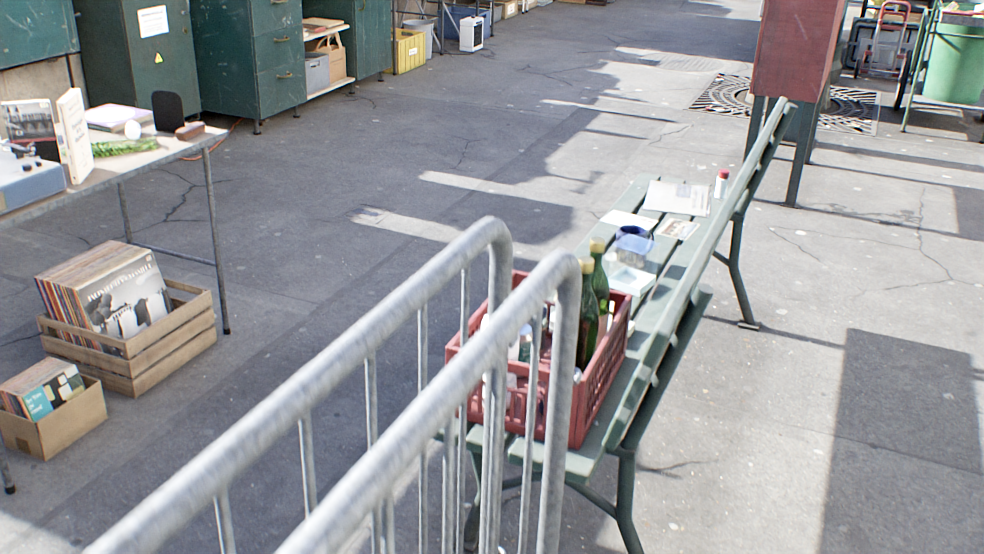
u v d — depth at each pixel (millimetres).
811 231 3979
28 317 3062
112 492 2271
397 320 1001
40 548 2087
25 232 3698
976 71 5222
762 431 2599
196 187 4226
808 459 2486
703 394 2765
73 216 3866
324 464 2399
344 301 3241
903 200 4373
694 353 2987
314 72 5367
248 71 4803
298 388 851
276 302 3217
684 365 2916
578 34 7906
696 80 6487
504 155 4802
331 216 3958
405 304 1021
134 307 2783
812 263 3670
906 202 4349
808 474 2426
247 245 3652
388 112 5479
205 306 2858
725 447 2524
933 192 4490
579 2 9403
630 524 1912
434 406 832
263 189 4230
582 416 1727
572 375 1292
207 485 731
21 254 3508
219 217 3907
